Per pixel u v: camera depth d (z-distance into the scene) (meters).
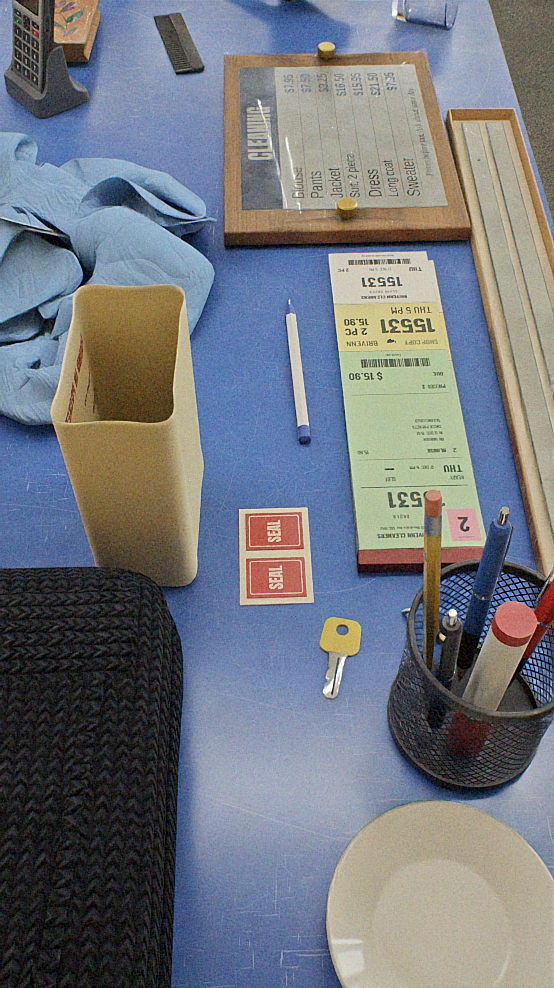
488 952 0.413
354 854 0.425
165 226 0.682
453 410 0.613
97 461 0.443
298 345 0.657
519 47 2.759
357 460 0.586
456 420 0.607
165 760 0.390
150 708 0.397
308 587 0.538
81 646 0.412
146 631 0.420
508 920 0.421
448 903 0.426
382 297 0.682
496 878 0.429
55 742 0.385
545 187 2.326
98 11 0.952
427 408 0.614
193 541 0.535
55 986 0.330
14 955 0.336
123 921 0.343
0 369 0.609
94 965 0.334
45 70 0.827
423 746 0.477
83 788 0.372
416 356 0.644
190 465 0.516
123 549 0.507
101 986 0.330
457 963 0.411
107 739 0.387
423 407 0.615
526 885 0.421
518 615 0.370
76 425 0.420
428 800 0.439
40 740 0.386
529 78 2.650
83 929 0.341
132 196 0.711
